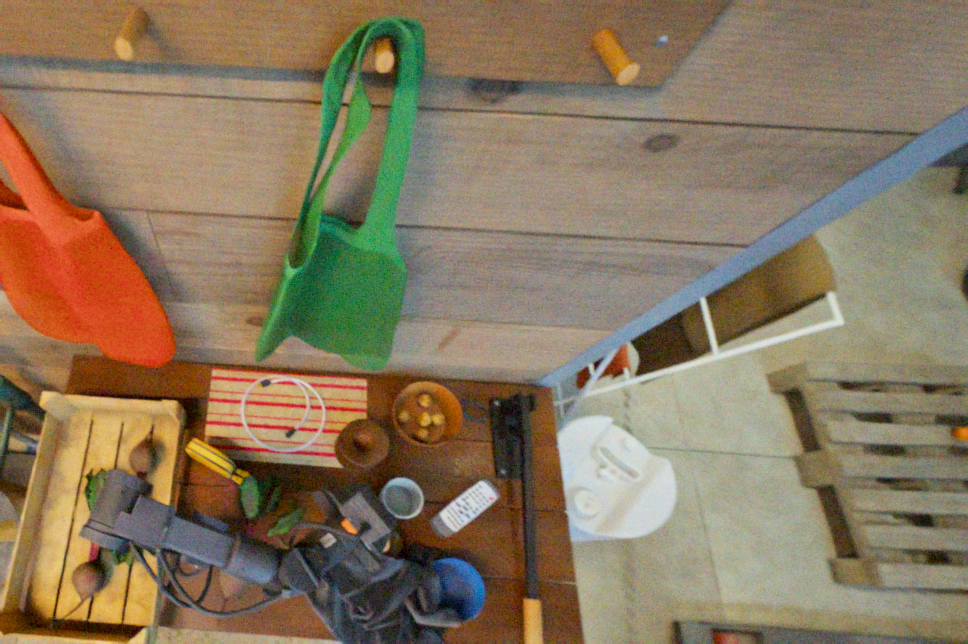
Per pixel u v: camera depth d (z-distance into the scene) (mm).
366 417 980
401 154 411
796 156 449
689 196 503
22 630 809
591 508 1127
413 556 873
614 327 765
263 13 348
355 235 528
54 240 548
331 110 387
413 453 955
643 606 1654
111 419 969
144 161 513
